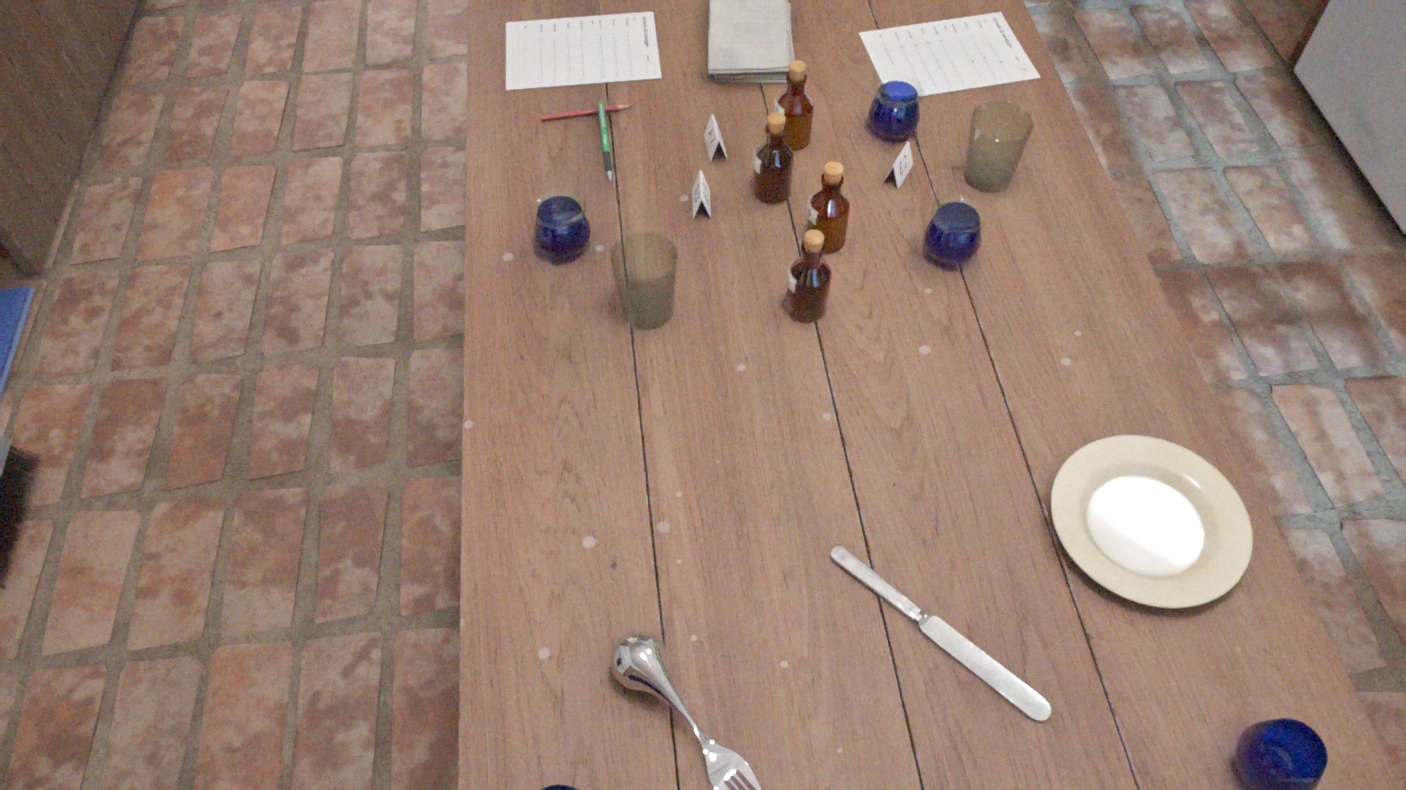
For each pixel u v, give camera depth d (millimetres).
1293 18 2754
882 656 992
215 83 2663
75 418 2085
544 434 1138
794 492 1094
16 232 2208
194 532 1937
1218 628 1004
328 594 1865
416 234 2359
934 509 1080
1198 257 2289
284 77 2673
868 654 994
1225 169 2440
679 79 1469
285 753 1710
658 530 1071
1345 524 1917
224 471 2014
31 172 2278
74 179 2473
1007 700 967
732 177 1358
